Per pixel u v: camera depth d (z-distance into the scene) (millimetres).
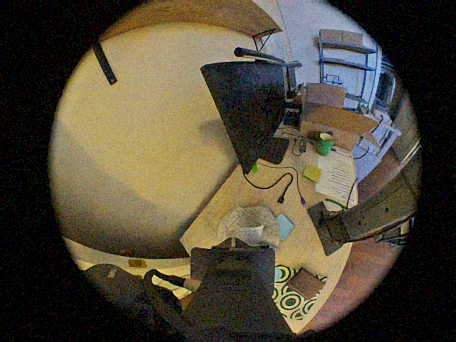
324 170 323
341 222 108
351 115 170
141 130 194
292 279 125
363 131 178
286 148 467
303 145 439
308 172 344
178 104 256
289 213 283
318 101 519
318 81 1155
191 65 217
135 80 117
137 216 222
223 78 135
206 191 496
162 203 308
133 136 179
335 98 397
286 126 619
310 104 267
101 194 111
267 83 255
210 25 141
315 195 281
